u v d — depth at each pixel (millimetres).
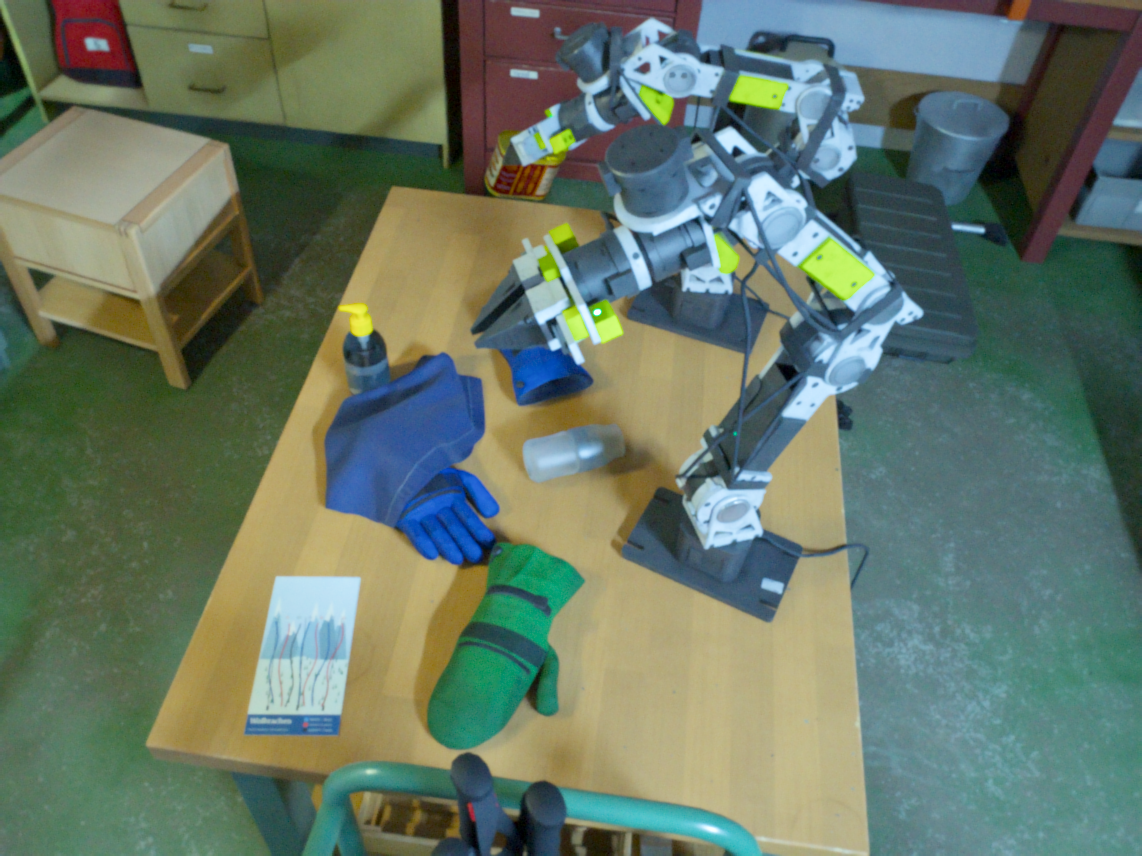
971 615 2135
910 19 3083
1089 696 2015
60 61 3183
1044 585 2198
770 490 1366
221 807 1780
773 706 1145
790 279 1685
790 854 1059
